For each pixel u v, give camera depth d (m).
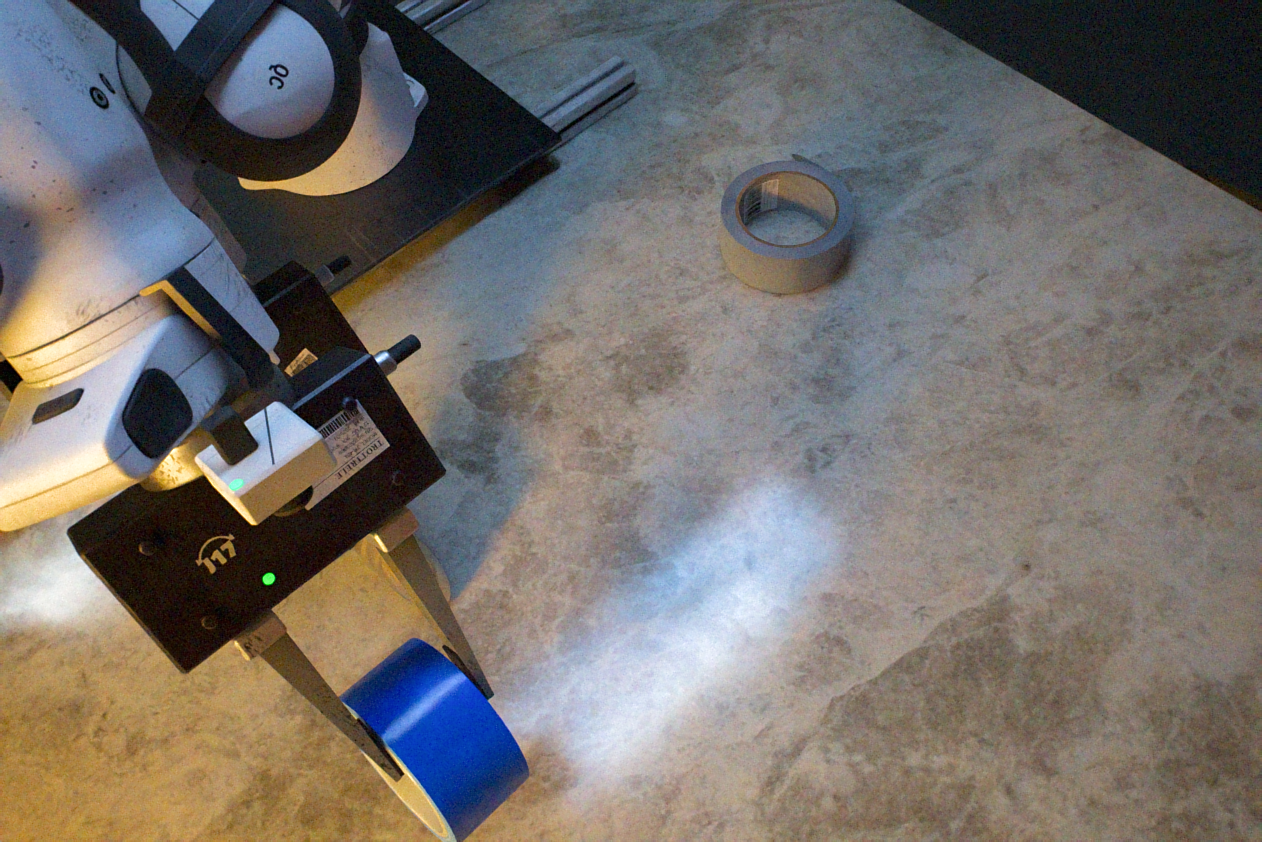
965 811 0.665
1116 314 0.856
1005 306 0.866
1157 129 2.081
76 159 0.358
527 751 0.700
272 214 0.916
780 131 0.985
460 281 0.913
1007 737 0.687
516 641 0.740
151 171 0.390
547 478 0.807
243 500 0.353
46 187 0.353
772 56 1.039
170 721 0.724
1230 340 0.837
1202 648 0.710
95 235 0.367
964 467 0.791
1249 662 0.704
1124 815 0.659
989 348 0.846
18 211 0.351
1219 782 0.666
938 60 1.023
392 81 0.918
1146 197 0.918
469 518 0.792
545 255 0.922
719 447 0.812
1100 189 0.926
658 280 0.901
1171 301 0.860
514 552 0.776
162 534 0.413
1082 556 0.749
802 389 0.835
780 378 0.842
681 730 0.701
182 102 0.489
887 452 0.802
